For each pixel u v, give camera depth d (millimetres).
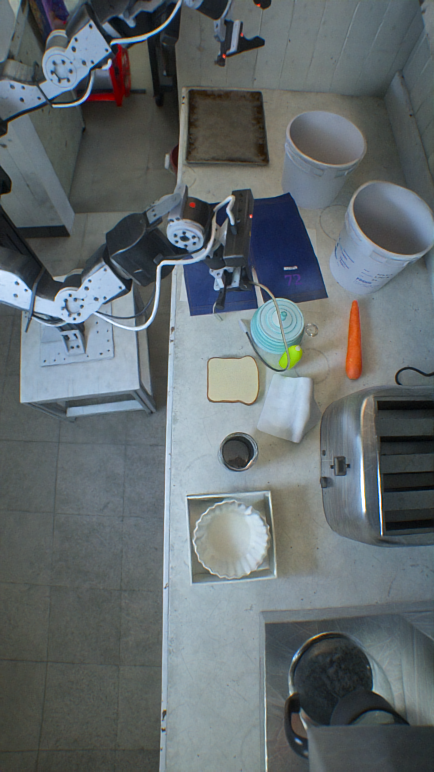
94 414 1511
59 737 1288
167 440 789
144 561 1473
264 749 577
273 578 655
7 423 1610
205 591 709
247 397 802
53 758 1272
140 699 1328
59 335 1167
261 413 805
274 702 594
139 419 1628
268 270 894
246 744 634
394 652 617
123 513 1523
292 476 773
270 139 1018
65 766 1266
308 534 741
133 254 511
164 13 535
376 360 843
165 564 723
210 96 1063
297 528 745
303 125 858
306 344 850
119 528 1506
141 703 1325
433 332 866
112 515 1520
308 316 868
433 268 883
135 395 1264
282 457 783
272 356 841
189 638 684
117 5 463
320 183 845
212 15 522
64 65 526
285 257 905
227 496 756
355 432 619
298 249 913
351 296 885
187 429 795
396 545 566
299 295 879
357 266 785
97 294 544
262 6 563
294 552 732
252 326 824
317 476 773
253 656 676
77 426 1614
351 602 705
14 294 534
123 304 1255
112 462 1577
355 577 718
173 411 805
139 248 502
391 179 991
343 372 834
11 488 1536
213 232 524
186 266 893
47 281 575
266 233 923
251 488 765
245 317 864
